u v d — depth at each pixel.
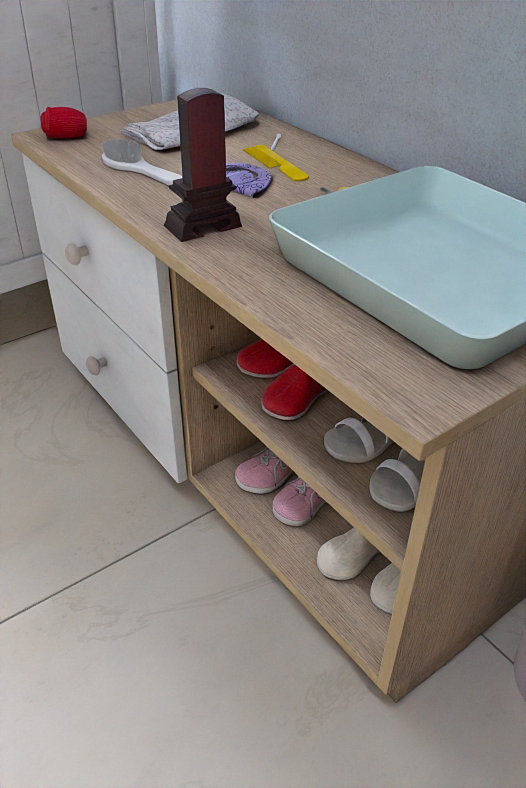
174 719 0.783
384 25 0.837
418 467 0.722
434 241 0.724
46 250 1.082
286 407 0.781
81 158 0.907
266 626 0.878
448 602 0.708
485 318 0.610
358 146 0.954
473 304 0.628
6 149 1.097
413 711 0.792
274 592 0.918
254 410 0.804
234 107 0.991
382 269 0.676
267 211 0.783
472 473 0.570
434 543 0.598
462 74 0.775
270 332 0.601
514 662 0.832
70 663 0.834
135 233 0.754
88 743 0.759
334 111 0.966
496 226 0.732
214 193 0.711
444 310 0.619
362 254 0.699
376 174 0.873
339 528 0.907
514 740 0.766
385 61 0.858
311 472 0.727
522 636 0.808
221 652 0.849
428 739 0.767
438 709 0.794
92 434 1.154
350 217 0.737
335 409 0.807
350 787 0.726
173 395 0.888
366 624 0.796
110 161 0.876
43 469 1.089
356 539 0.838
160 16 1.231
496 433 0.558
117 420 1.182
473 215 0.751
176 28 1.204
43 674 0.822
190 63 1.210
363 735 0.770
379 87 0.882
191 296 0.809
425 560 0.606
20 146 0.966
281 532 0.901
